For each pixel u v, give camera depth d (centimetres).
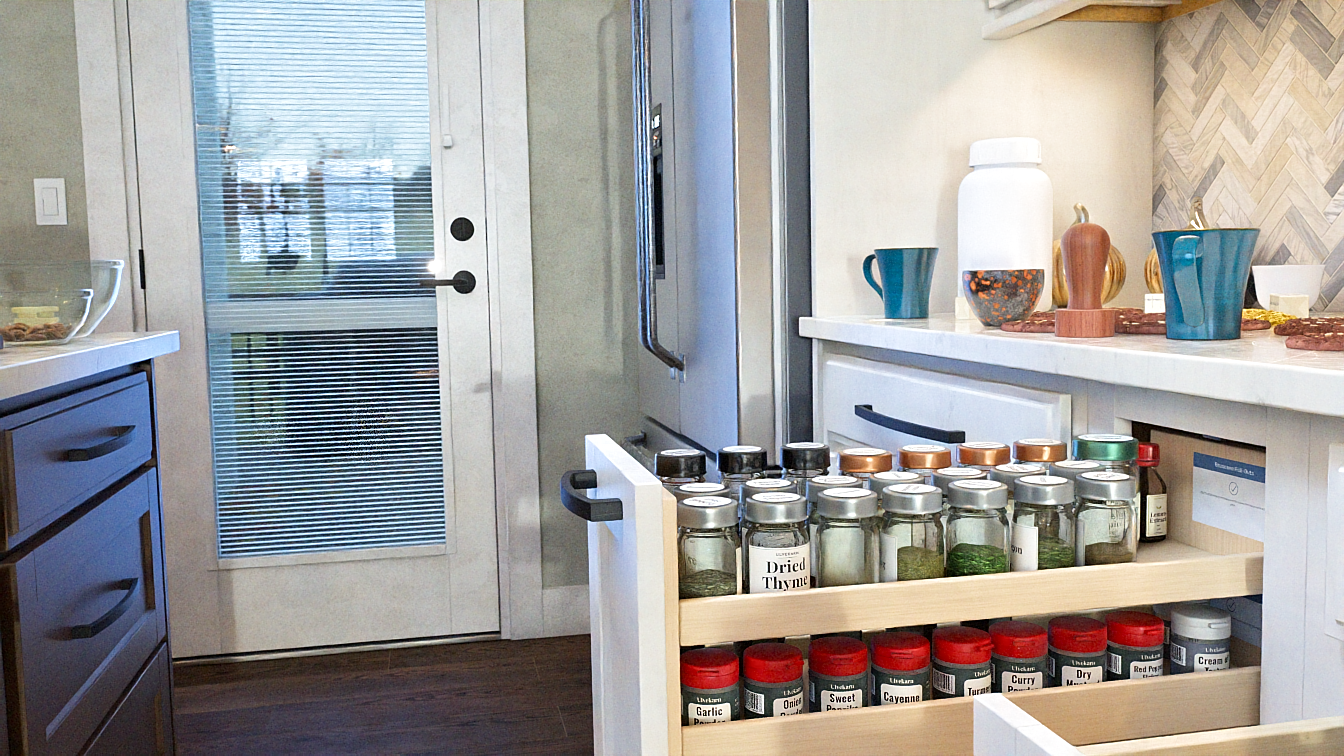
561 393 312.5
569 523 315.9
